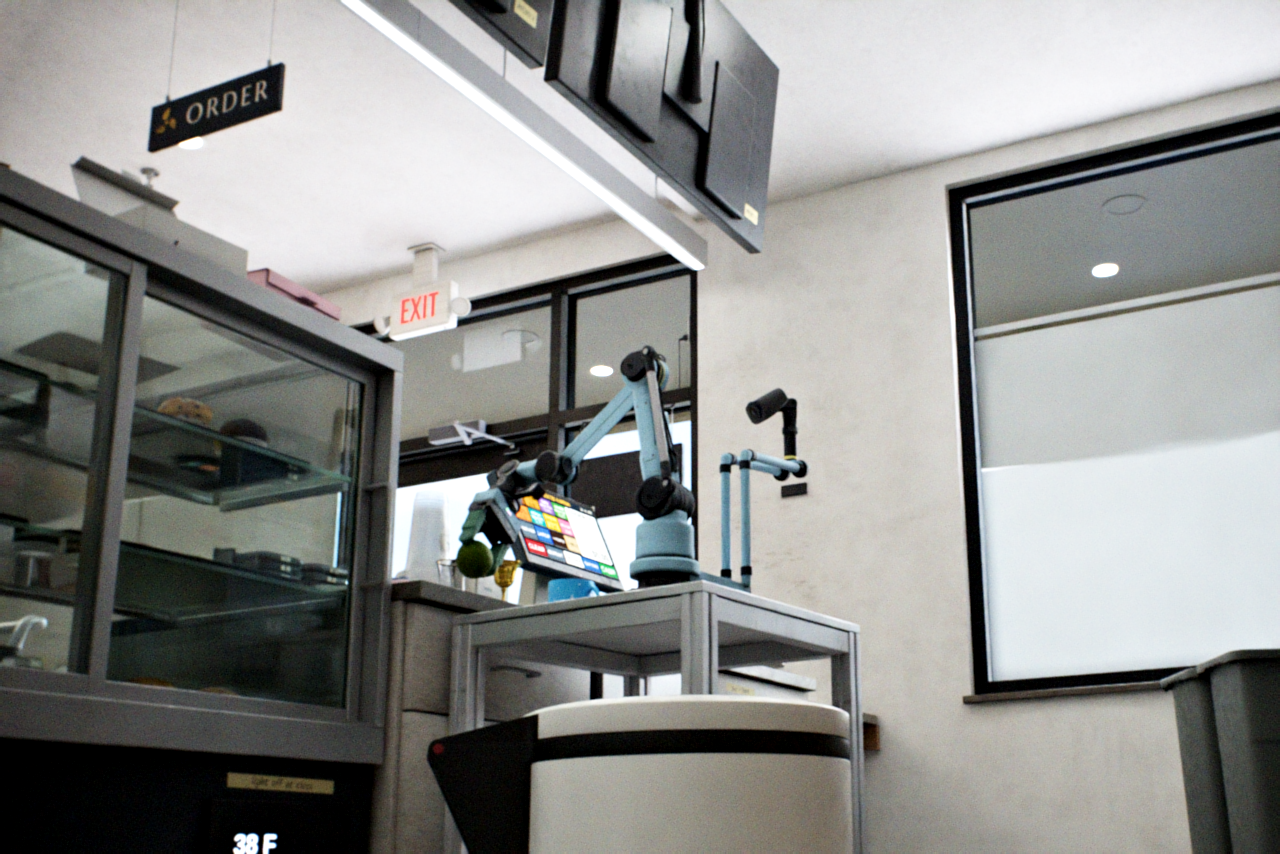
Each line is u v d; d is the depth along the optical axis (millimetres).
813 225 4930
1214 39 4076
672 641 2414
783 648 2415
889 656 4454
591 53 2986
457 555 2353
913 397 4613
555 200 5152
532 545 2828
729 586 2400
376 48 4168
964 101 4378
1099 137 4521
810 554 4656
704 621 1959
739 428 4884
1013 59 4153
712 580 2355
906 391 4629
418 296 5460
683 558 2275
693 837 1078
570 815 1106
